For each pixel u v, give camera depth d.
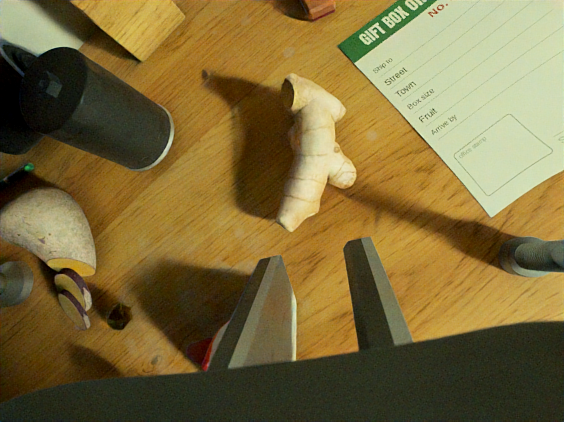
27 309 0.395
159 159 0.333
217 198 0.329
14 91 0.356
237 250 0.313
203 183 0.337
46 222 0.312
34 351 0.381
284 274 0.102
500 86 0.258
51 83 0.232
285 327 0.089
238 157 0.328
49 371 0.369
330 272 0.282
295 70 0.322
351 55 0.304
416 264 0.262
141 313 0.338
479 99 0.262
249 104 0.333
